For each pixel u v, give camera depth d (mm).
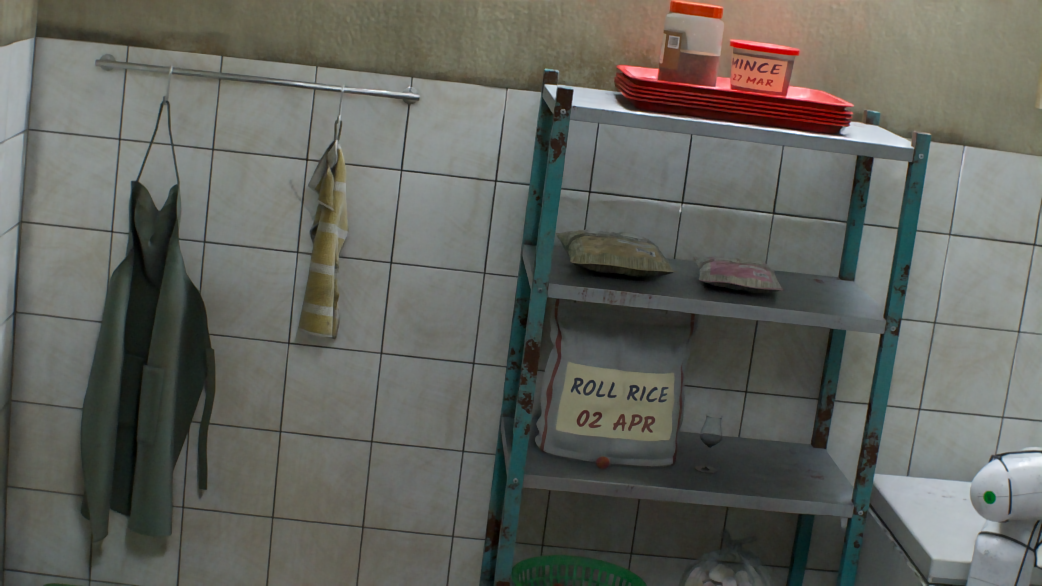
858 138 3272
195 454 3710
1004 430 3815
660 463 3461
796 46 3614
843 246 3689
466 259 3662
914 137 3243
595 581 3691
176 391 3656
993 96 3661
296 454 3724
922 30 3624
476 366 3710
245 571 3771
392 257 3652
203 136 3575
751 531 3824
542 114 3568
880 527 3577
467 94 3593
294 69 3560
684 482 3390
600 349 3427
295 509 3749
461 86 3589
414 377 3706
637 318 3481
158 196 3595
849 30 3614
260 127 3579
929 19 3620
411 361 3699
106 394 3537
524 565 3634
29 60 3485
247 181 3600
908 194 3251
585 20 3577
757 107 3262
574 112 3184
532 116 3610
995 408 3803
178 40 3532
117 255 3614
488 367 3712
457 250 3657
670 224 3674
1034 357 3785
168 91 3510
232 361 3674
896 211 3699
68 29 3513
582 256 3314
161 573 3760
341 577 3787
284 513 3749
